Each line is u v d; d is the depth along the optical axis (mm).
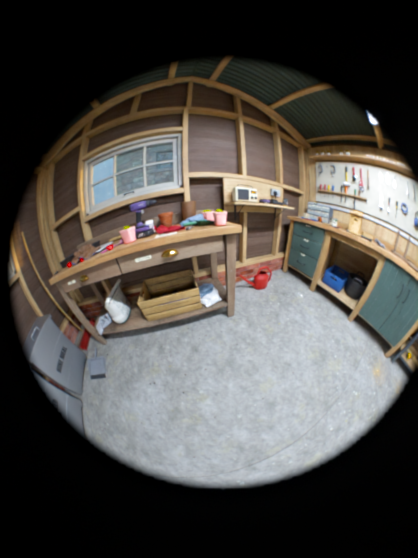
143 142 537
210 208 1185
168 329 1019
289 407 374
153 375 608
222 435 264
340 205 1006
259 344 873
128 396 385
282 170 1115
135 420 231
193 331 1016
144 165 695
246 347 862
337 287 1043
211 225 744
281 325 1011
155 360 726
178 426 295
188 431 274
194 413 403
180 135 624
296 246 1476
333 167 800
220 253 1482
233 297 1037
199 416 387
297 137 821
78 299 788
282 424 274
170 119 476
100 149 297
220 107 506
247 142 887
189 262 1379
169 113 405
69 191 336
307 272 1388
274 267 1861
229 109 544
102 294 934
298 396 426
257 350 827
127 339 845
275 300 1317
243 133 740
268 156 1051
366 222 717
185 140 644
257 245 1657
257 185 1113
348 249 1090
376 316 470
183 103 361
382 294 426
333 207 1129
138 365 650
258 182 1098
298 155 1115
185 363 741
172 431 250
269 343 868
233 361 763
